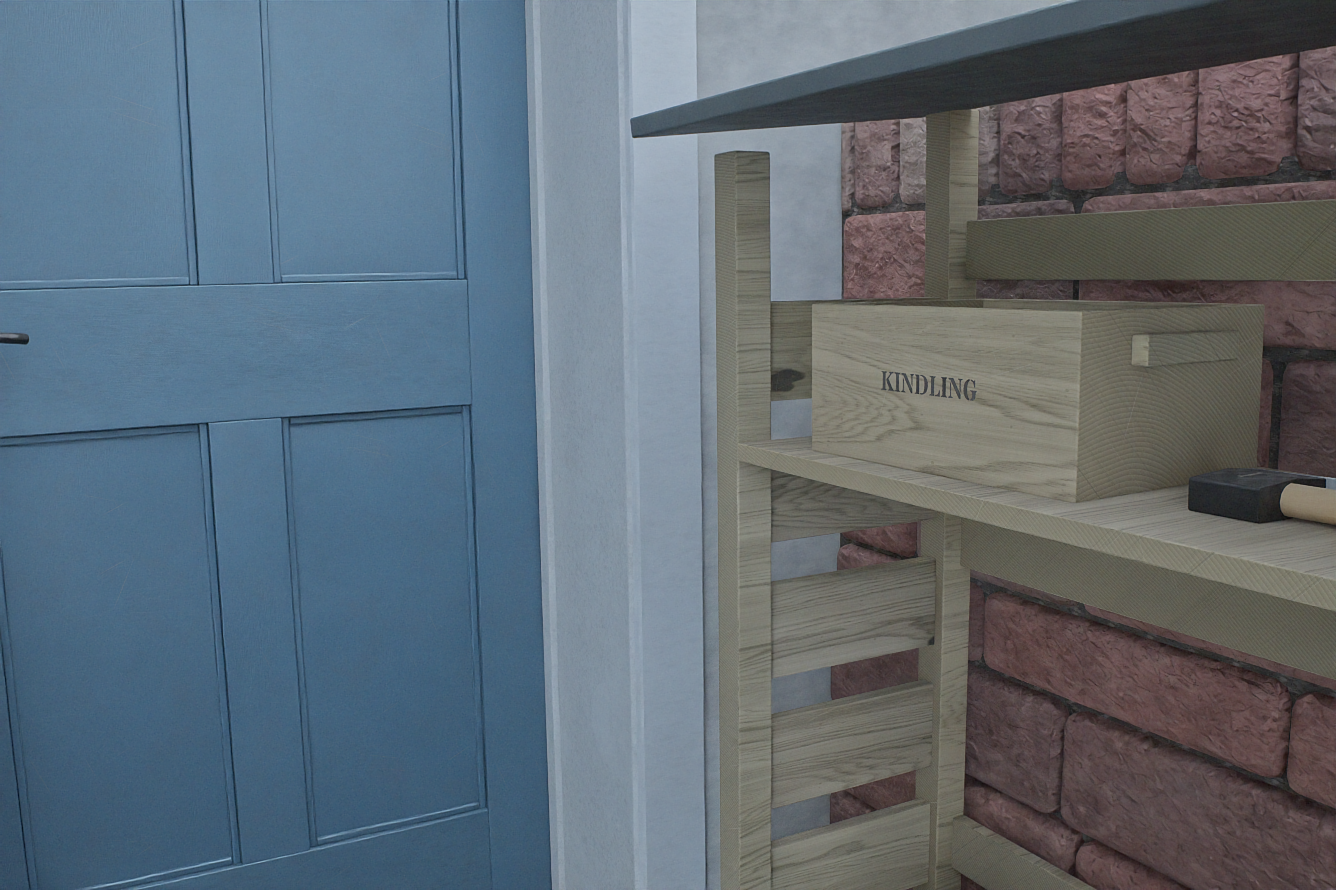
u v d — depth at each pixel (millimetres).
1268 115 1096
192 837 1680
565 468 1782
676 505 1617
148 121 1546
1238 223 1062
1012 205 1404
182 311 1581
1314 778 1088
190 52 1548
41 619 1553
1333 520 798
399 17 1686
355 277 1695
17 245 1490
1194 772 1209
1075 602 1368
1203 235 1096
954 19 1771
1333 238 982
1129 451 937
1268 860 1132
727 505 1294
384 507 1760
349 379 1699
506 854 1906
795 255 1684
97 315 1532
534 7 1727
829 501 1349
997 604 1467
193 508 1631
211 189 1581
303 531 1707
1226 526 820
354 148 1679
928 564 1431
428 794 1846
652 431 1587
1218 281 1155
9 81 1463
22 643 1545
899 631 1421
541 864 1939
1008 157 1398
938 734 1458
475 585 1837
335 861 1771
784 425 1709
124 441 1578
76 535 1563
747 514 1282
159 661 1632
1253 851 1147
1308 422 1081
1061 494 922
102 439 1565
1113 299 1274
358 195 1689
